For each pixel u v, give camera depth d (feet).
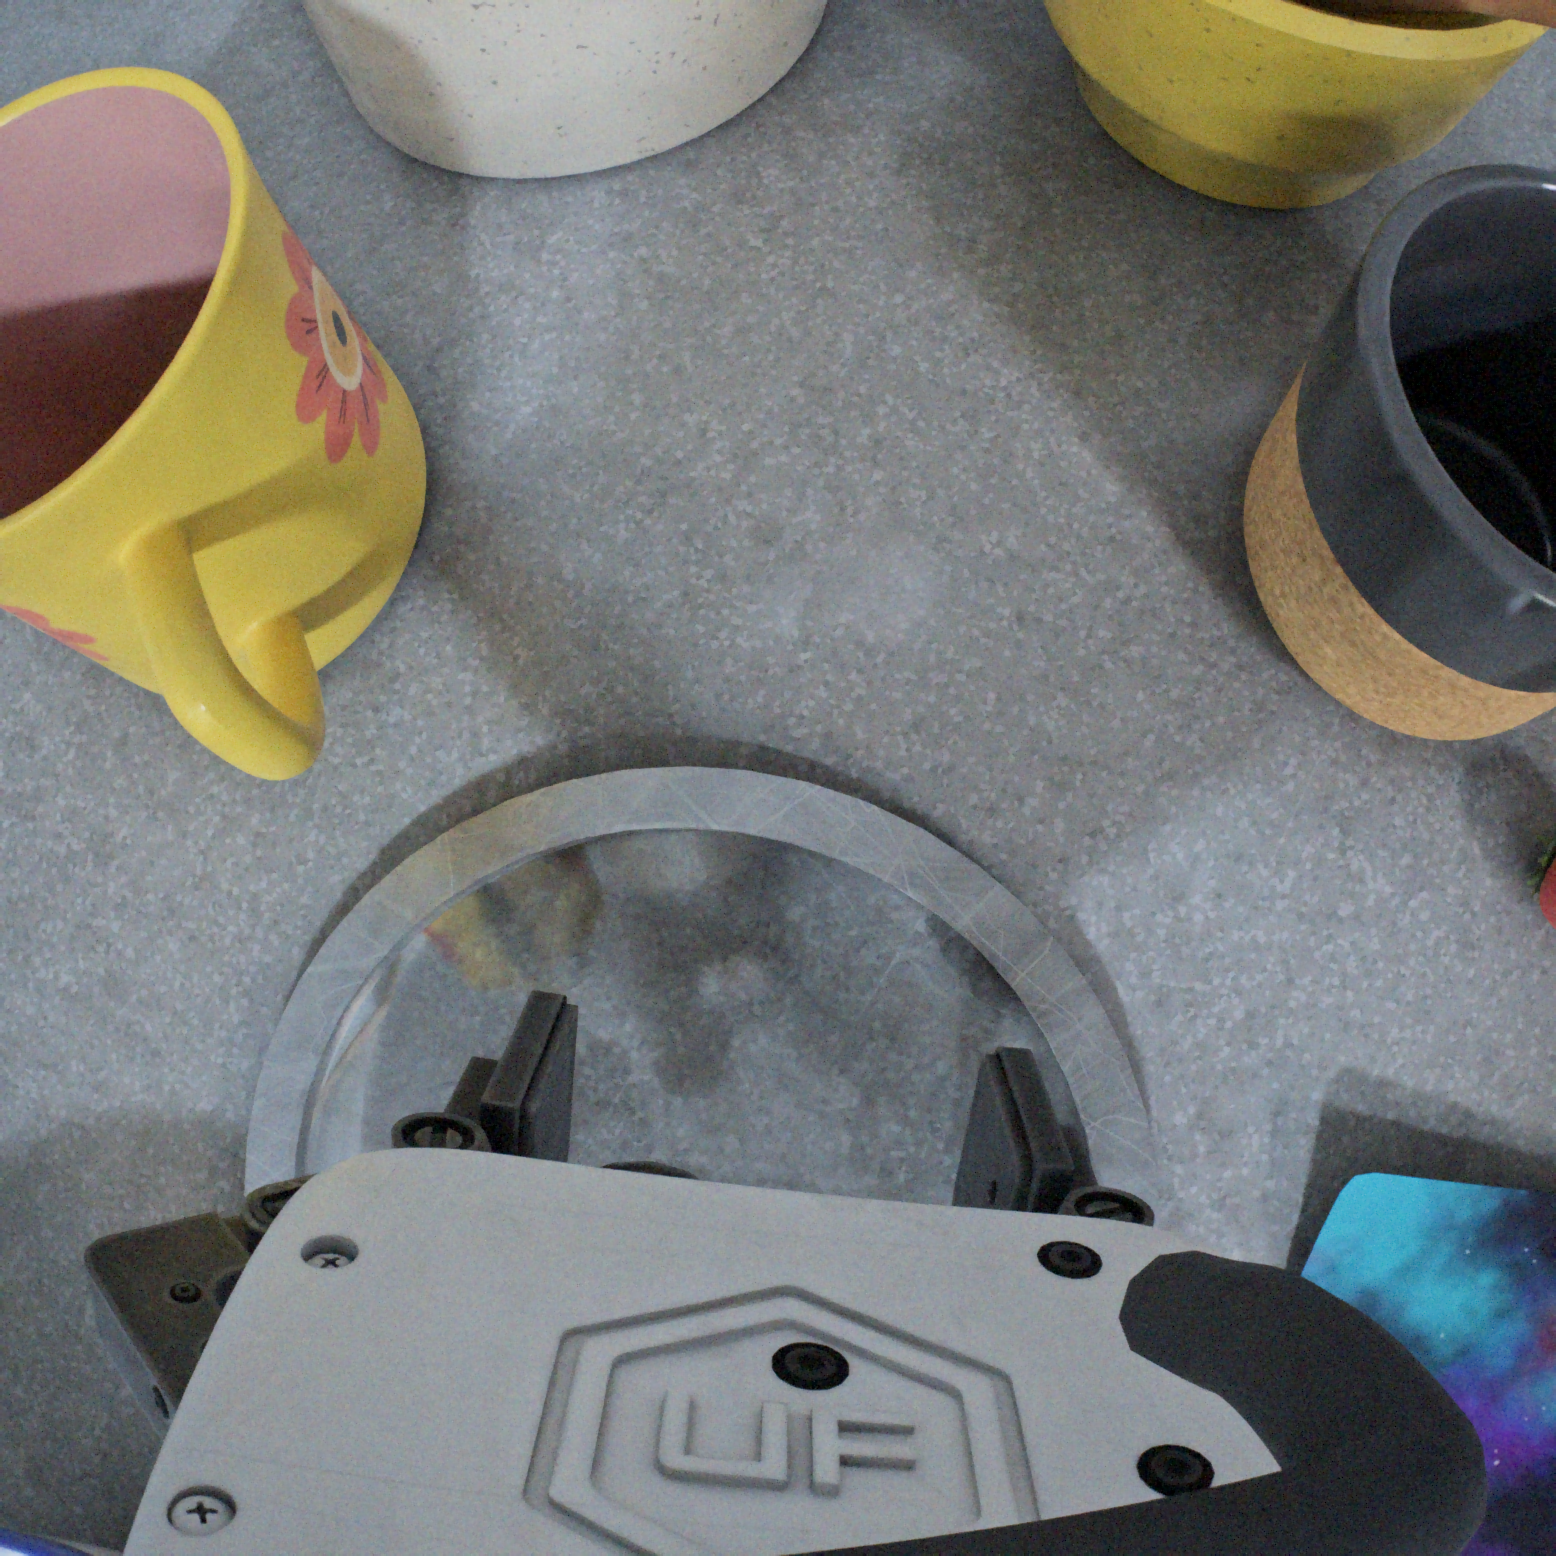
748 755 0.801
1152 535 0.821
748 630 0.818
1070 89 0.905
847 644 0.813
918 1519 0.275
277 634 0.702
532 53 0.758
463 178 0.910
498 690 0.817
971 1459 0.297
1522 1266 0.689
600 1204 0.396
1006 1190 0.553
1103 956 0.764
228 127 0.543
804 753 0.799
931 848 0.755
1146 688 0.799
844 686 0.808
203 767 0.815
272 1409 0.277
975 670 0.806
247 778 0.812
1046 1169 0.533
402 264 0.894
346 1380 0.294
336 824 0.802
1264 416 0.837
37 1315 0.732
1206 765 0.787
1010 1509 0.277
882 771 0.795
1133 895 0.771
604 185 0.901
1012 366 0.852
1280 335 0.851
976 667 0.807
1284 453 0.685
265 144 0.933
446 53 0.755
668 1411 0.301
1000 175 0.888
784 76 0.918
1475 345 0.707
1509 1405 0.678
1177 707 0.795
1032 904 0.773
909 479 0.836
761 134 0.905
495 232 0.896
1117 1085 0.719
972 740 0.797
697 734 0.805
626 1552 0.252
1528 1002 0.742
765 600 0.822
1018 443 0.839
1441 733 0.727
